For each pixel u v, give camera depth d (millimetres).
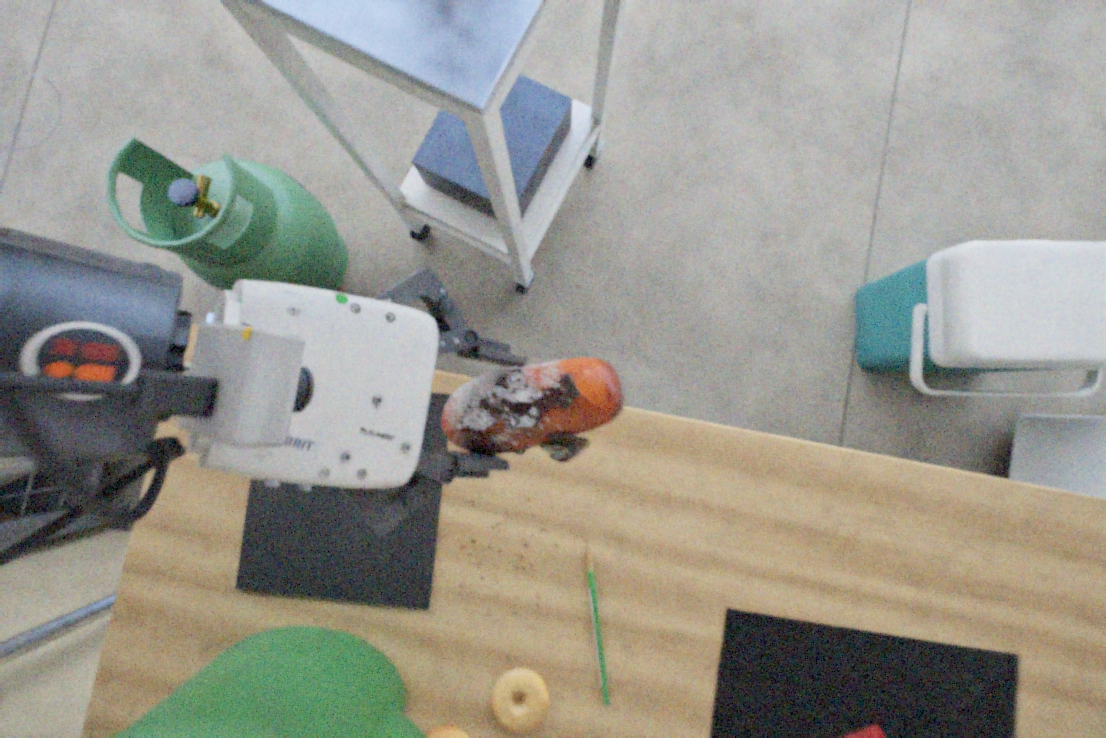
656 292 1255
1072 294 907
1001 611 474
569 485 484
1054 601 474
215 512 485
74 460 1137
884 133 1280
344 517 480
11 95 1303
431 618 477
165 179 924
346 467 225
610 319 1251
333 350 216
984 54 1293
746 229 1265
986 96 1285
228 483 487
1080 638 472
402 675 473
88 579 971
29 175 1288
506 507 483
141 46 1310
